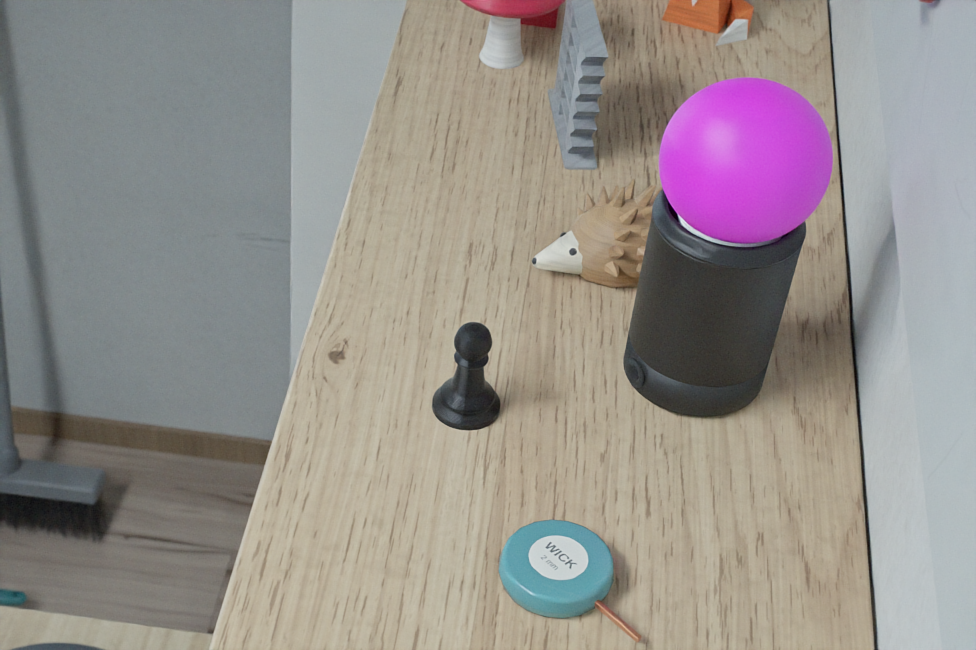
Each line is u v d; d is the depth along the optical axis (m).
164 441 2.591
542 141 0.775
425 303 0.681
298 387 0.638
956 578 0.438
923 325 0.518
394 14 1.063
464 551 0.583
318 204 1.178
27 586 2.392
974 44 0.504
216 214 2.273
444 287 0.690
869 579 0.601
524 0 0.775
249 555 0.573
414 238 0.712
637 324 0.634
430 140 0.768
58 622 1.459
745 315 0.605
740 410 0.649
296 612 0.557
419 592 0.568
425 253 0.705
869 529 0.613
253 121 2.157
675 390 0.634
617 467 0.620
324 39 1.081
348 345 0.658
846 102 0.801
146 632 1.459
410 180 0.743
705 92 0.576
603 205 0.694
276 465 0.606
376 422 0.627
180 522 2.507
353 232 0.712
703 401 0.635
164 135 2.188
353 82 1.103
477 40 0.836
